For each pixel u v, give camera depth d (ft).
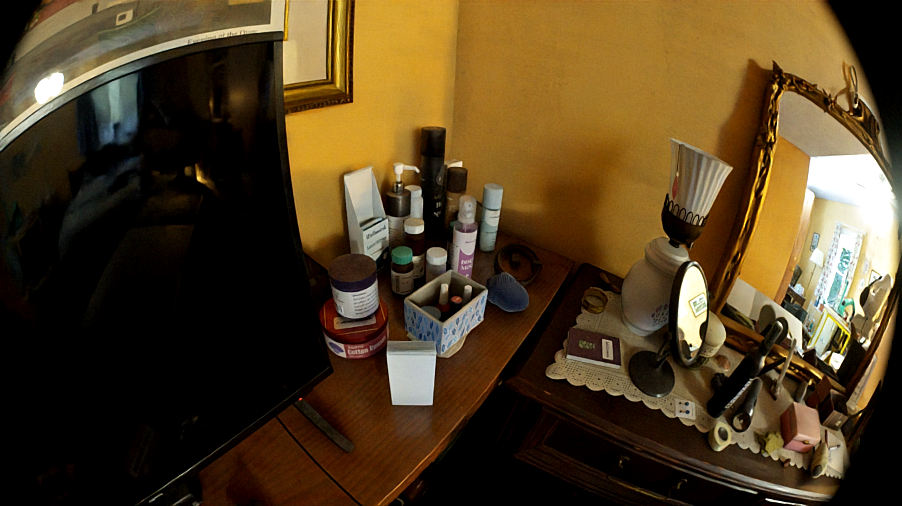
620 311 2.055
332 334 1.604
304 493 0.992
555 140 2.430
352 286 1.570
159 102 0.458
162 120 0.486
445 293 1.845
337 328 1.641
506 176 2.888
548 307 2.217
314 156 1.941
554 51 2.059
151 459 0.590
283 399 1.166
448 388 1.569
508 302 1.993
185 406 0.740
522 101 2.456
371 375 1.614
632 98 1.841
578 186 2.469
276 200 0.882
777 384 1.036
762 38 0.761
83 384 0.372
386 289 2.244
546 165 2.584
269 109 0.740
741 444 0.896
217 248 0.756
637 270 1.759
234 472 0.984
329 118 1.908
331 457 1.176
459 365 1.704
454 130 3.026
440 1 2.146
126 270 0.509
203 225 0.696
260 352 1.002
